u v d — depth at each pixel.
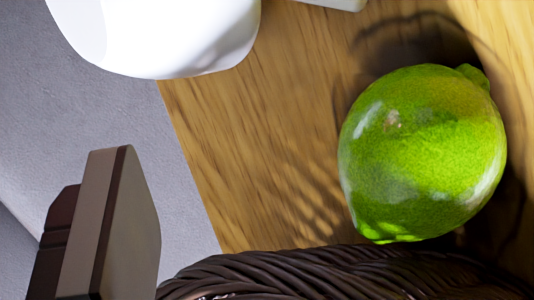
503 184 0.379
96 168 0.173
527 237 0.385
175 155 1.261
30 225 1.188
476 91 0.340
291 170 0.452
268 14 0.410
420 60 0.372
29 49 1.268
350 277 0.336
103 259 0.155
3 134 1.202
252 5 0.362
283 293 0.338
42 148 1.209
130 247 0.169
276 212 0.475
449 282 0.366
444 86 0.336
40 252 0.166
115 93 1.277
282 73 0.423
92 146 1.231
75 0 0.370
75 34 0.386
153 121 1.274
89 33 0.373
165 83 0.476
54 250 0.165
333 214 0.450
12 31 1.273
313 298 0.331
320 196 0.449
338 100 0.411
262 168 0.464
